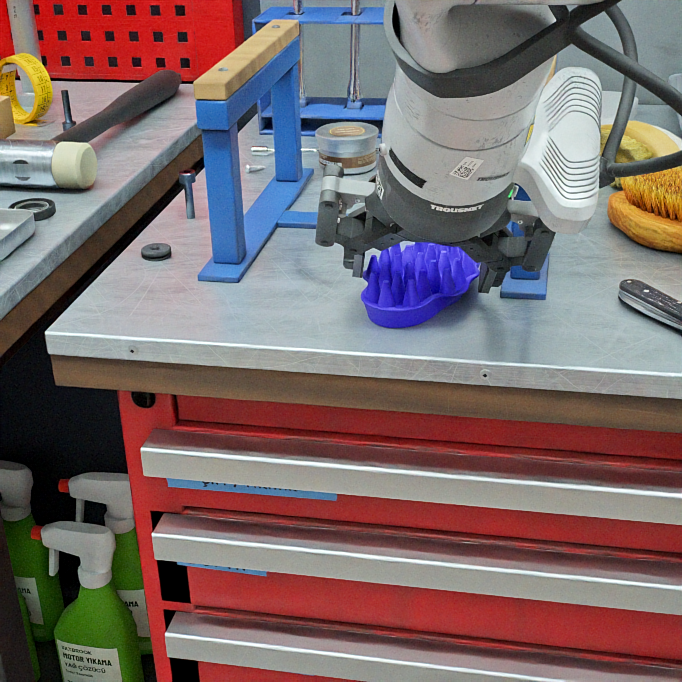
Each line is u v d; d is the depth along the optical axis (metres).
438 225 0.584
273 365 0.677
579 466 0.698
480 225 0.592
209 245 0.823
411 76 0.481
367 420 0.723
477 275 0.721
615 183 0.904
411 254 0.731
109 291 0.753
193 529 0.767
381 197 0.603
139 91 1.060
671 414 0.640
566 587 0.714
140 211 0.935
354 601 0.788
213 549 0.758
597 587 0.709
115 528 1.362
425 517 0.743
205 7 1.154
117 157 0.959
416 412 0.674
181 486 0.771
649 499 0.672
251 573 0.794
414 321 0.688
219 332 0.692
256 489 0.759
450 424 0.712
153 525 0.793
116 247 0.975
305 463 0.711
